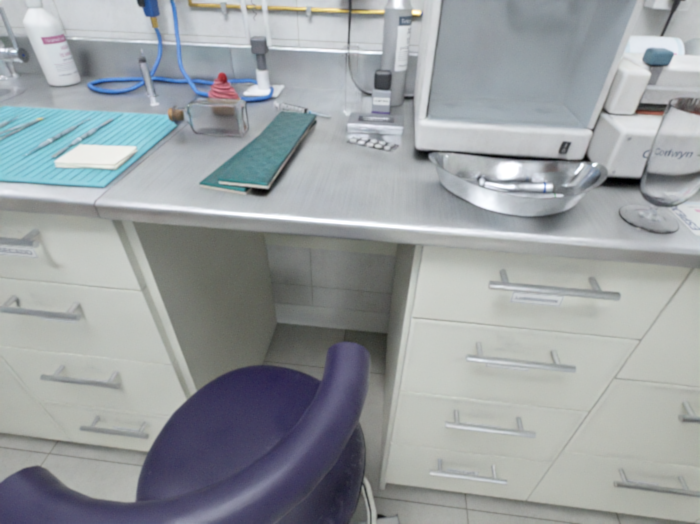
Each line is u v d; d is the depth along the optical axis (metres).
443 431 0.858
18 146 0.687
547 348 0.664
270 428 0.659
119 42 0.982
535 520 1.062
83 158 0.633
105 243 0.632
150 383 0.874
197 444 0.638
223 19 0.956
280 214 0.542
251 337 1.274
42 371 0.895
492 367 0.709
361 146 0.725
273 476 0.389
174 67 1.004
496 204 0.545
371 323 1.540
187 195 0.577
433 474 0.904
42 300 0.739
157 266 0.703
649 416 0.745
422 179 0.630
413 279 0.629
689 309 0.581
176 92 0.951
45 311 0.707
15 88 0.944
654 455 0.822
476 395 0.766
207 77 1.010
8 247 0.662
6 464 1.147
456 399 0.781
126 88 0.936
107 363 0.844
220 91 0.809
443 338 0.678
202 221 0.556
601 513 1.078
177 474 0.603
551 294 0.545
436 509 1.078
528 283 0.585
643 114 0.633
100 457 1.167
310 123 0.768
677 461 0.826
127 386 0.893
